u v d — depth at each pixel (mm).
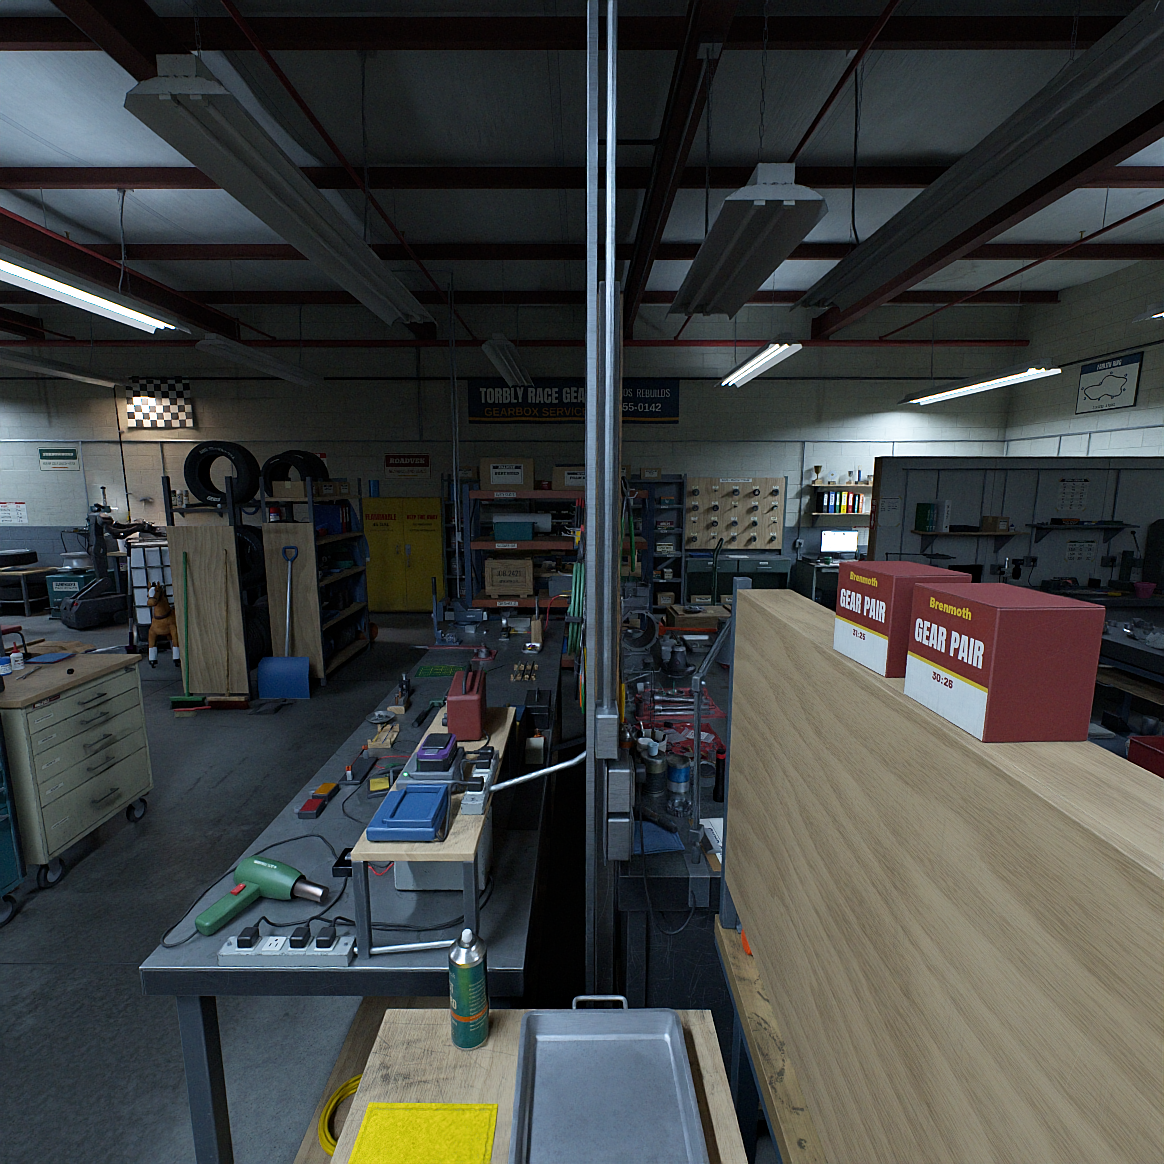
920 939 528
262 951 1169
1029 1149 400
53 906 2612
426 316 4113
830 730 719
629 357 8338
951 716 506
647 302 7543
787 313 8240
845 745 678
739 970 1161
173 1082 1845
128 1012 2089
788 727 865
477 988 990
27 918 2540
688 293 2800
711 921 1522
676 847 1543
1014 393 8324
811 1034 778
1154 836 345
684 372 8368
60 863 2771
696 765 1415
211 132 1912
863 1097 634
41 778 2627
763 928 983
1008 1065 419
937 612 524
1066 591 5284
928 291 7559
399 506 8193
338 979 1171
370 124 3992
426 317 4114
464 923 1174
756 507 8575
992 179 2191
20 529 8742
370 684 5498
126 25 2808
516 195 4988
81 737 2837
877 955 605
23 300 7600
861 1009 639
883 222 5487
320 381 7838
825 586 8766
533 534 5895
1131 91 1730
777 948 913
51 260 5404
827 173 4609
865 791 630
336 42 3098
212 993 1177
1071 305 7356
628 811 1307
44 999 2141
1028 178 2172
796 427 8485
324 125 4003
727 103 3768
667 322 8263
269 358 6748
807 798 792
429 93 3675
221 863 2908
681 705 2475
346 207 5192
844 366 8351
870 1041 619
